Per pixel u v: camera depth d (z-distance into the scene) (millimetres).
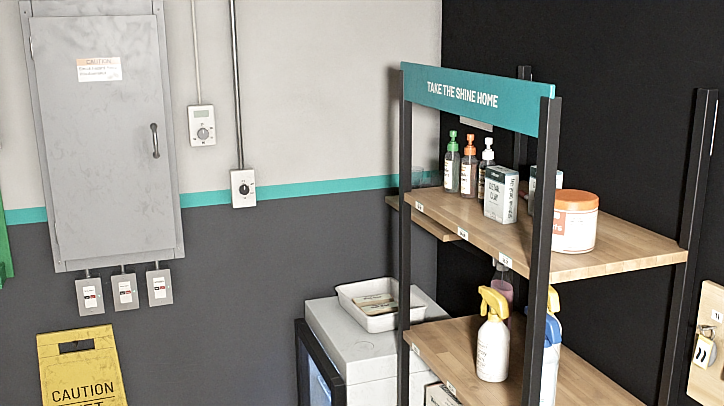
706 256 1244
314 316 2120
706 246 1241
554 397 1355
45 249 1941
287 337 2276
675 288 1288
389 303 2144
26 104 1827
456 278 2261
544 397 1341
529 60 1727
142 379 2141
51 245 1863
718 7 1160
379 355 1866
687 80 1244
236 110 2005
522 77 1716
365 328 2008
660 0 1285
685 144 1265
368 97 2155
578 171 1583
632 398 1457
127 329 2083
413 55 2169
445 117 2217
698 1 1200
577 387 1504
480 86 1266
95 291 1973
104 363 2025
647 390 1430
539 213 1120
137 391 2145
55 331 2010
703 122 1184
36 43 1699
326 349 2018
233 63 1968
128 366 2114
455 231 1433
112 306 2049
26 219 1902
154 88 1825
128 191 1871
